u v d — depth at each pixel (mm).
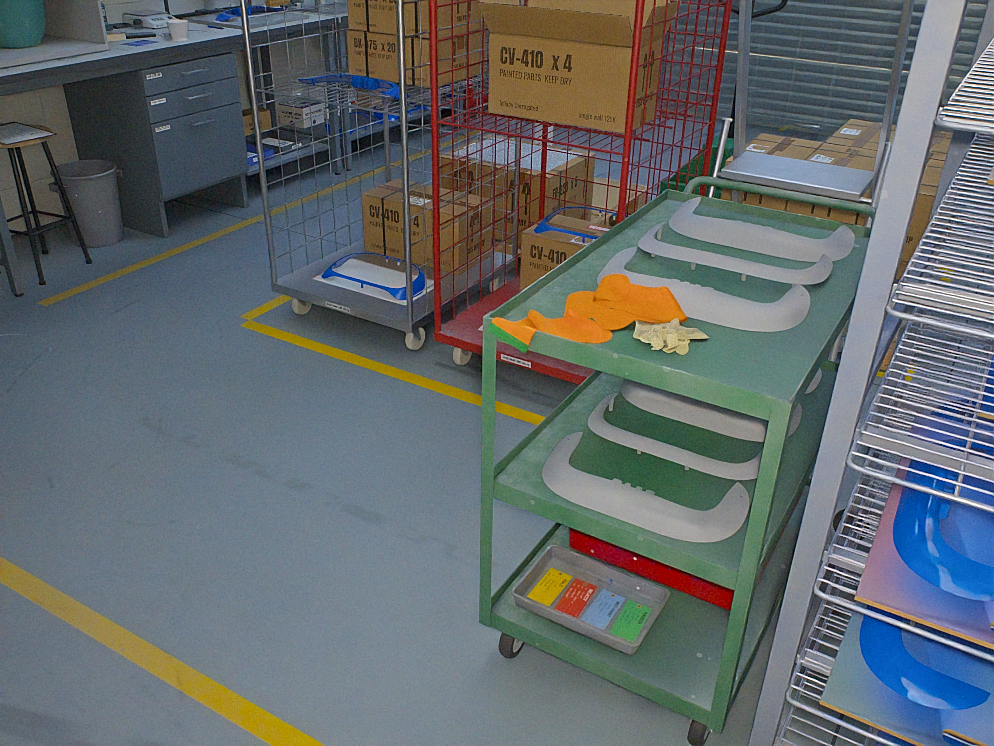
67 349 3433
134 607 2257
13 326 3591
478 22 3409
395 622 2231
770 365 1582
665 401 2129
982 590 1245
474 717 1987
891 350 3377
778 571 2207
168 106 4213
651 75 2832
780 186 2589
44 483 2696
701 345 1643
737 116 2691
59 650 2130
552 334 1644
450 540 2507
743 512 1789
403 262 3822
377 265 3785
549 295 1822
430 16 2726
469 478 2763
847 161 3516
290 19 4810
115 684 2045
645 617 2054
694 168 4674
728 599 2067
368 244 3902
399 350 3483
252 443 2905
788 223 2228
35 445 2869
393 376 3304
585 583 2147
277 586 2333
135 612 2242
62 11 4012
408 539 2507
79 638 2164
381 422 3030
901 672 1394
